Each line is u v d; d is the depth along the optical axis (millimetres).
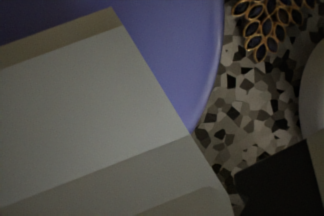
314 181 93
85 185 85
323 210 89
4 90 76
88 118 81
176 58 157
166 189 88
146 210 88
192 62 161
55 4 140
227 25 342
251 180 99
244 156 351
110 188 86
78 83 78
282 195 94
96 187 85
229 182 351
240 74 346
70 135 81
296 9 342
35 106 78
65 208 85
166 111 84
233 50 344
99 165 85
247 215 95
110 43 77
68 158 83
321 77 326
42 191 84
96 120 81
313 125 336
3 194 82
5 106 77
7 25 138
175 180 88
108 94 80
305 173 95
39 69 76
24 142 80
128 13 147
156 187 87
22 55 75
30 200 84
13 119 78
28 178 82
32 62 75
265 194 96
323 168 94
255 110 350
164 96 82
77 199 85
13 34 139
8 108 77
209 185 89
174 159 87
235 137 349
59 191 84
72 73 77
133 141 84
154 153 86
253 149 352
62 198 85
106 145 83
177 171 87
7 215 84
